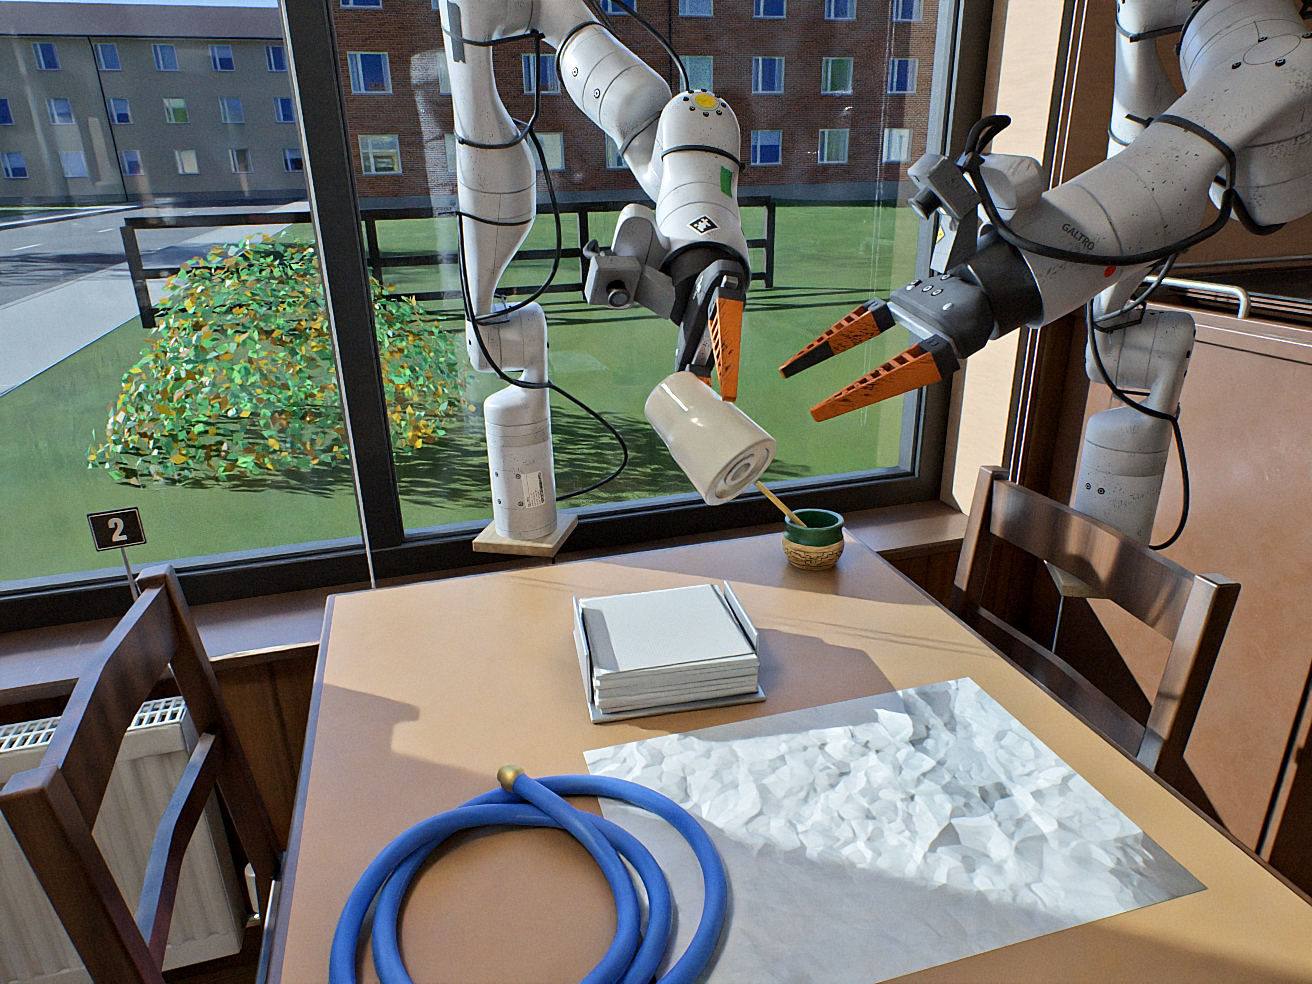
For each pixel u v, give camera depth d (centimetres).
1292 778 119.9
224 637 129.6
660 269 69.4
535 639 100.0
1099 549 99.9
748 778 76.5
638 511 158.7
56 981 124.4
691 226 64.6
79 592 133.6
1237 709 126.6
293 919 63.2
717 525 162.8
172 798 87.6
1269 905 62.4
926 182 50.2
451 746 81.7
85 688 72.9
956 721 83.6
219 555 144.5
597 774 77.5
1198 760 134.4
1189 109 49.8
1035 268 49.9
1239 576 123.7
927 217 51.1
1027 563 166.9
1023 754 78.8
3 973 121.9
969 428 163.6
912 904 63.2
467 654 97.2
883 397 50.0
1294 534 115.1
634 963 57.3
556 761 79.3
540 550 120.7
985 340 49.5
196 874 125.6
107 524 123.0
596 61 77.8
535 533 122.7
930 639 98.0
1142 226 49.4
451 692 90.2
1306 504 113.0
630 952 57.4
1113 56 135.5
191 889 125.7
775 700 87.6
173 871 81.3
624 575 115.1
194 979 142.5
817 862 67.2
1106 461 102.3
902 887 64.7
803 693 88.6
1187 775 136.8
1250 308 128.5
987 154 51.1
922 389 167.3
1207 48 56.0
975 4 142.6
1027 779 75.6
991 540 119.1
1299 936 59.9
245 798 102.8
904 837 69.4
